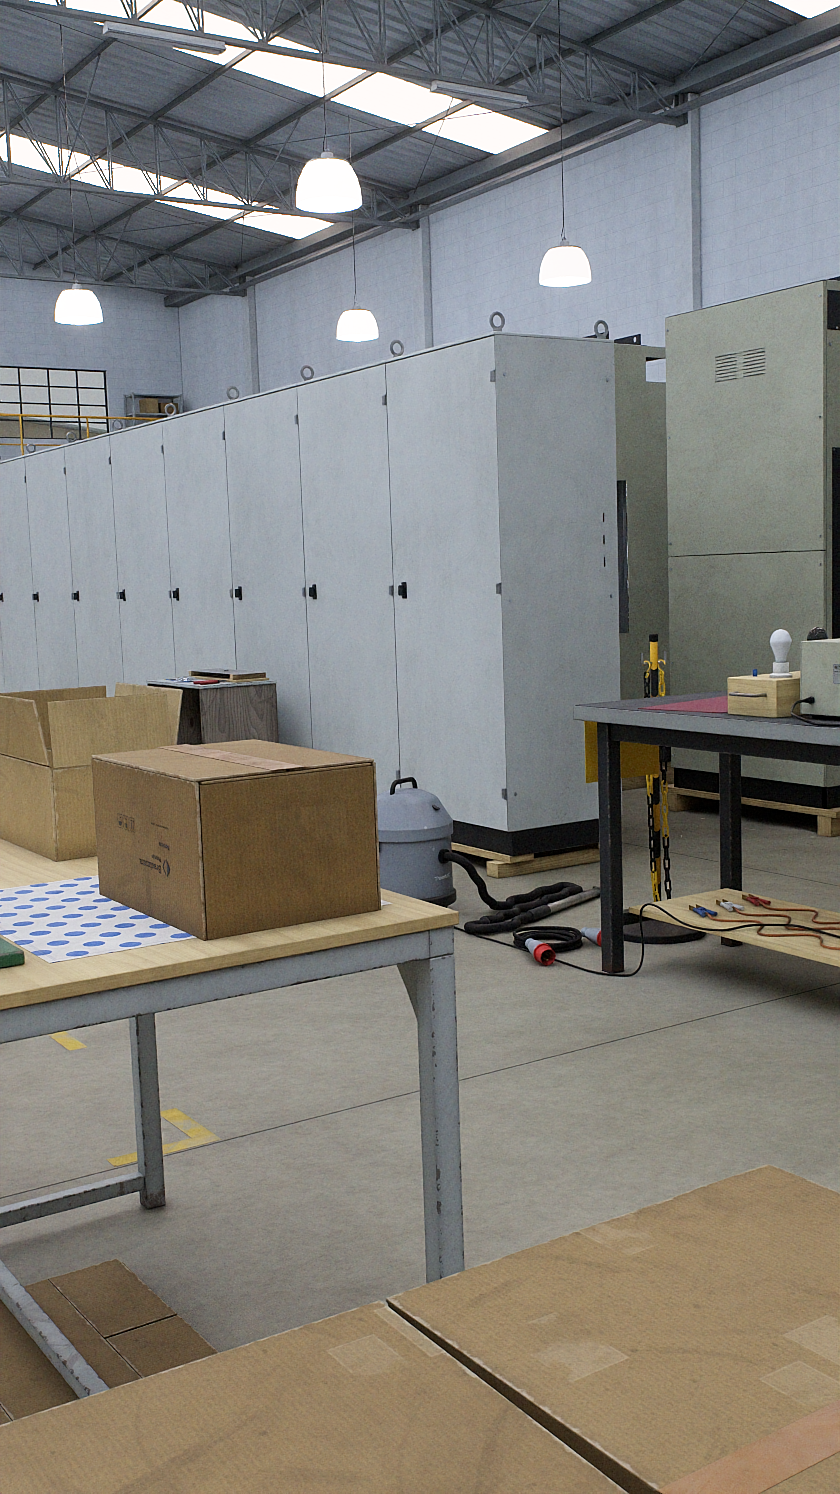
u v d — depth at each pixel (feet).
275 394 23.762
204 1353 7.728
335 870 6.428
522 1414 3.987
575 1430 3.904
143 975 5.714
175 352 101.972
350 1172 10.150
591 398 19.710
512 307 70.852
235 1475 3.759
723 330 22.643
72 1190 9.435
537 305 69.261
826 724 12.052
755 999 13.850
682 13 54.112
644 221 62.753
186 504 26.978
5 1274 8.311
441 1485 3.688
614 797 14.701
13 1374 7.586
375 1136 10.786
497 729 19.542
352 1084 11.907
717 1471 3.705
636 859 20.667
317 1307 8.288
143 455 28.395
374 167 73.062
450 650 20.287
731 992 14.103
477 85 54.100
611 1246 4.956
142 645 29.325
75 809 8.025
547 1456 3.794
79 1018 5.605
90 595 31.435
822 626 21.565
